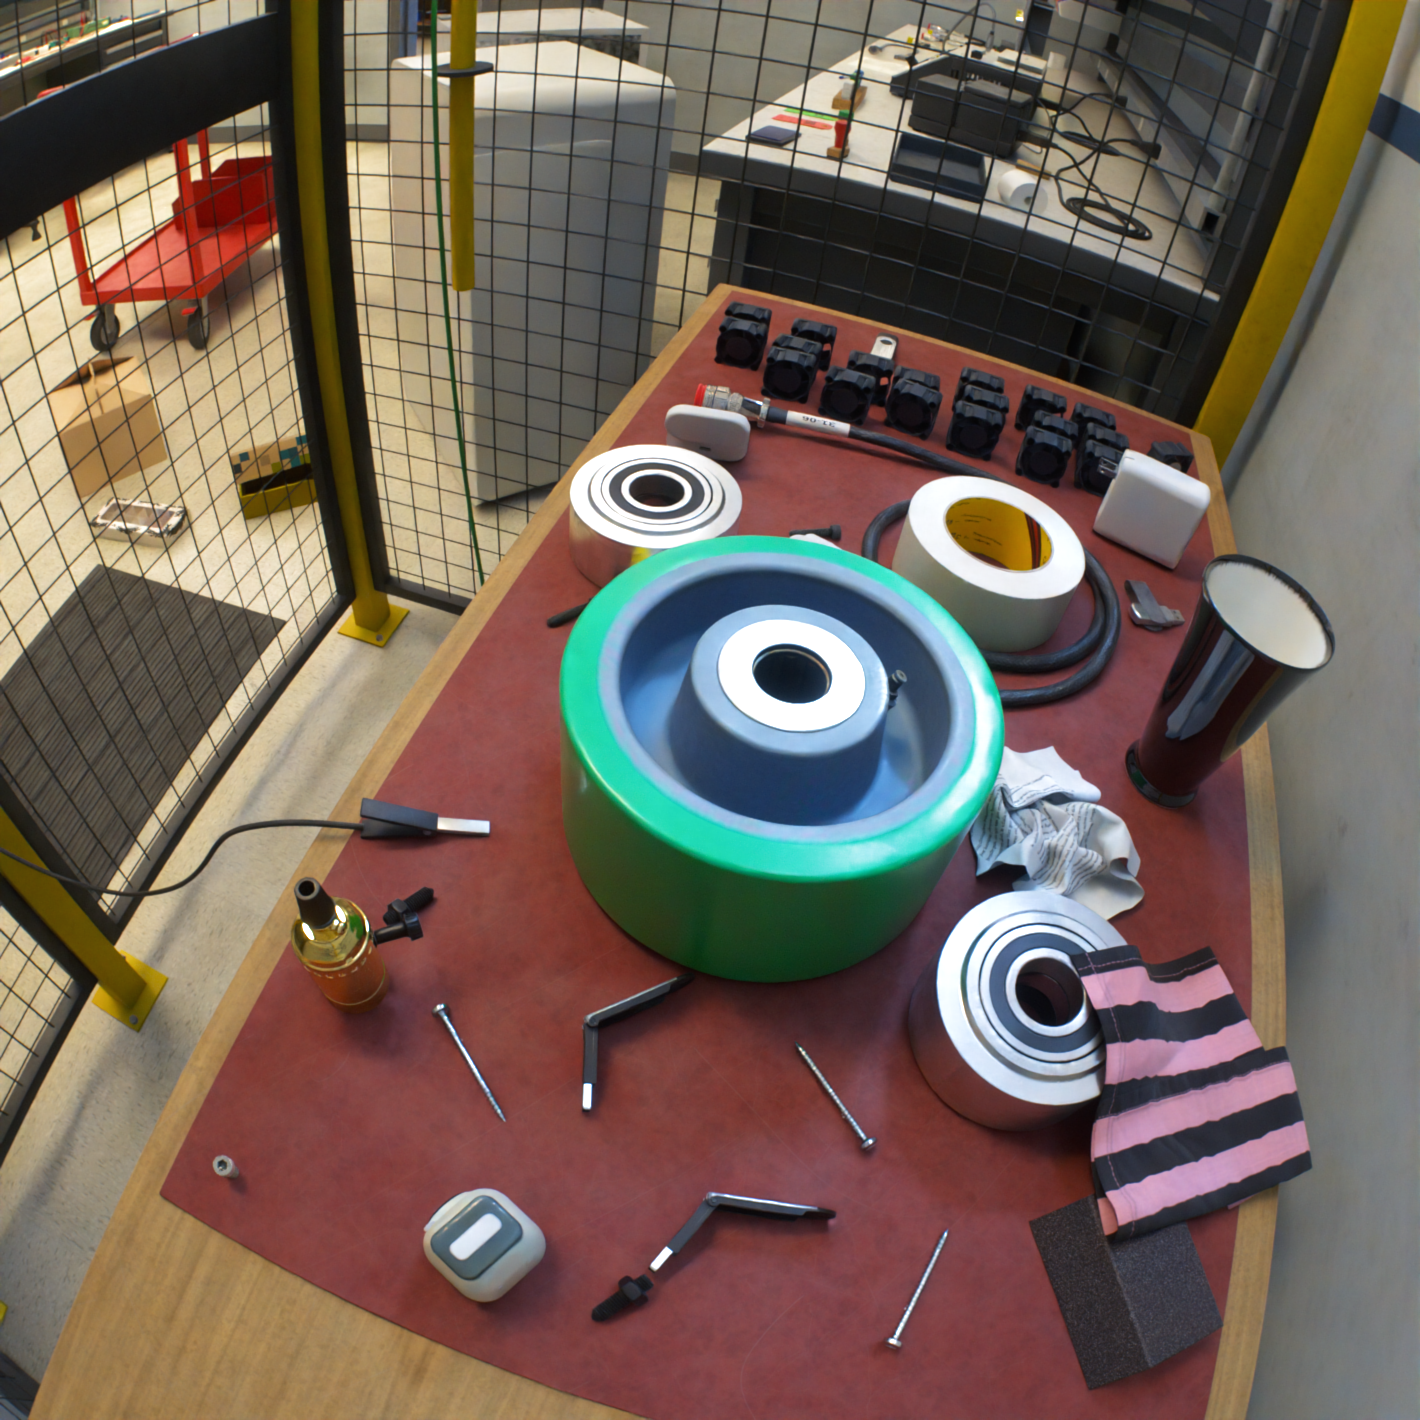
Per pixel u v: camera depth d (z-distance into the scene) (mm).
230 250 2253
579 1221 355
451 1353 309
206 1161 340
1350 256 683
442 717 518
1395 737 517
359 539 1445
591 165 1383
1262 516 848
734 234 938
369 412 2063
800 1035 425
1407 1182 347
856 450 736
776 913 378
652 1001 424
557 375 1689
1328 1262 379
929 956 458
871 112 1387
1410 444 555
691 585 458
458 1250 299
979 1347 330
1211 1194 366
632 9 2885
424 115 1373
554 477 1882
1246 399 857
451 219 927
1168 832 525
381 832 462
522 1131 378
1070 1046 381
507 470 1798
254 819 1344
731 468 699
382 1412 285
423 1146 366
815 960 419
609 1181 369
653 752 442
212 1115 355
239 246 2272
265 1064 377
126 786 1336
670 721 446
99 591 1600
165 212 2989
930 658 447
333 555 1444
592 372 1729
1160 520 666
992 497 633
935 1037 396
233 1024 388
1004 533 649
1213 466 830
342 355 1190
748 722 397
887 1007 438
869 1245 360
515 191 1349
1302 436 773
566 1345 318
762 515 666
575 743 386
